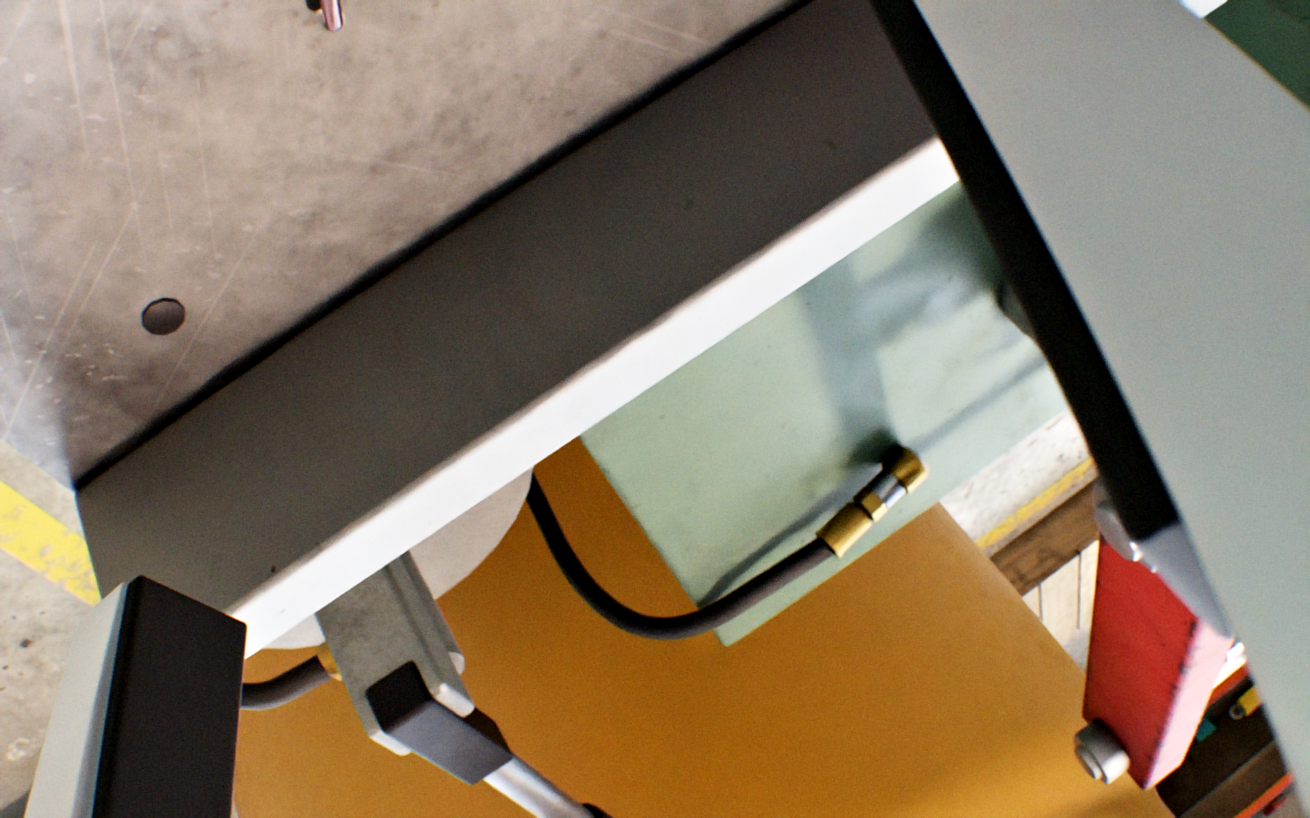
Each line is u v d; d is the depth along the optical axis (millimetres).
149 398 274
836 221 259
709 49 287
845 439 695
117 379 265
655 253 263
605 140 286
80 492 279
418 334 271
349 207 267
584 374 253
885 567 1134
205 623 81
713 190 267
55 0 200
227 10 220
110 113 221
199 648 80
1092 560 3063
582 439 573
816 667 1020
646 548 1096
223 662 81
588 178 281
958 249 620
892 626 1072
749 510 695
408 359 268
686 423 604
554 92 274
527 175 287
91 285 245
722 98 282
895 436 723
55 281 240
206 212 248
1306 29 420
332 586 258
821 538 720
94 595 1550
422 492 252
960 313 664
